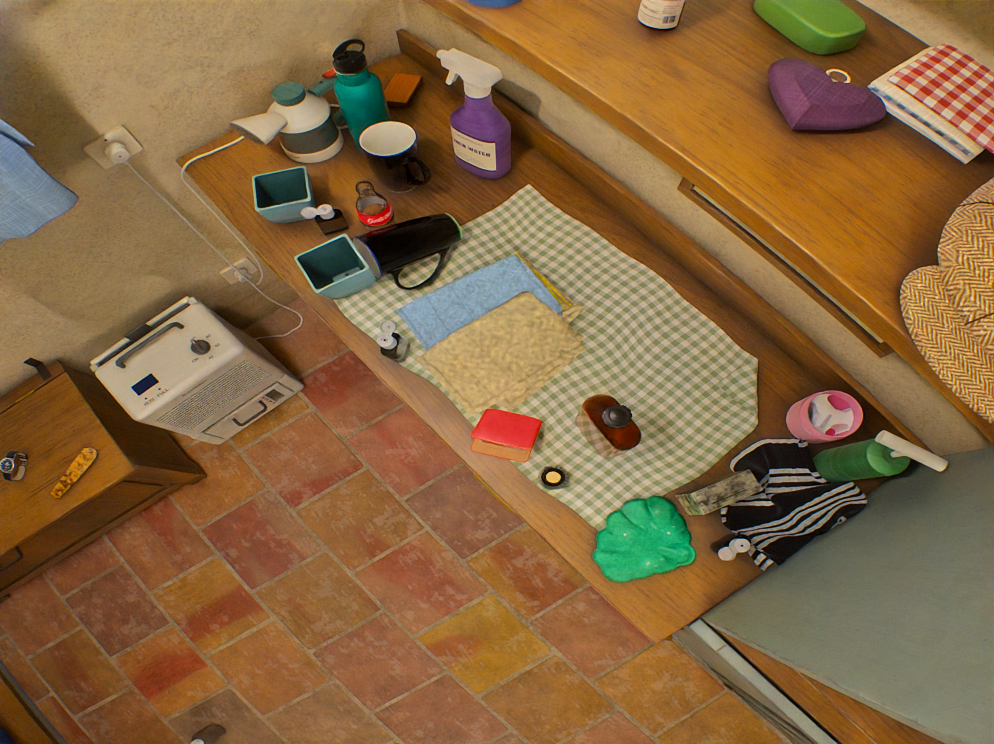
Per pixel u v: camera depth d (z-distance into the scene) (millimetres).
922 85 393
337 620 1691
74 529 1545
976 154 392
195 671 1634
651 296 1045
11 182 723
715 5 462
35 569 1615
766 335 1020
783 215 397
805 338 951
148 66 919
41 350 1413
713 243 997
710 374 1004
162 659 1641
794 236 392
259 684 1628
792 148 415
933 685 390
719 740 1583
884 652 483
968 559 540
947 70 401
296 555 1747
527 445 915
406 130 996
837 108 395
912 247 392
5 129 669
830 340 943
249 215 1093
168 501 1789
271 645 1665
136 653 1644
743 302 999
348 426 1864
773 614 732
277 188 1064
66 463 1376
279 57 1072
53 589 1697
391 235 972
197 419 1571
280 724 1592
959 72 401
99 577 1714
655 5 418
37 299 1255
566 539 927
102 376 1403
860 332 840
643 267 1060
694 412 985
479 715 1611
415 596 1716
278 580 1724
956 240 361
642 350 1016
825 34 420
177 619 1681
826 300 852
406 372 1005
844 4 469
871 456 779
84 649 1641
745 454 953
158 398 1388
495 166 1068
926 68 399
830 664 523
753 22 456
